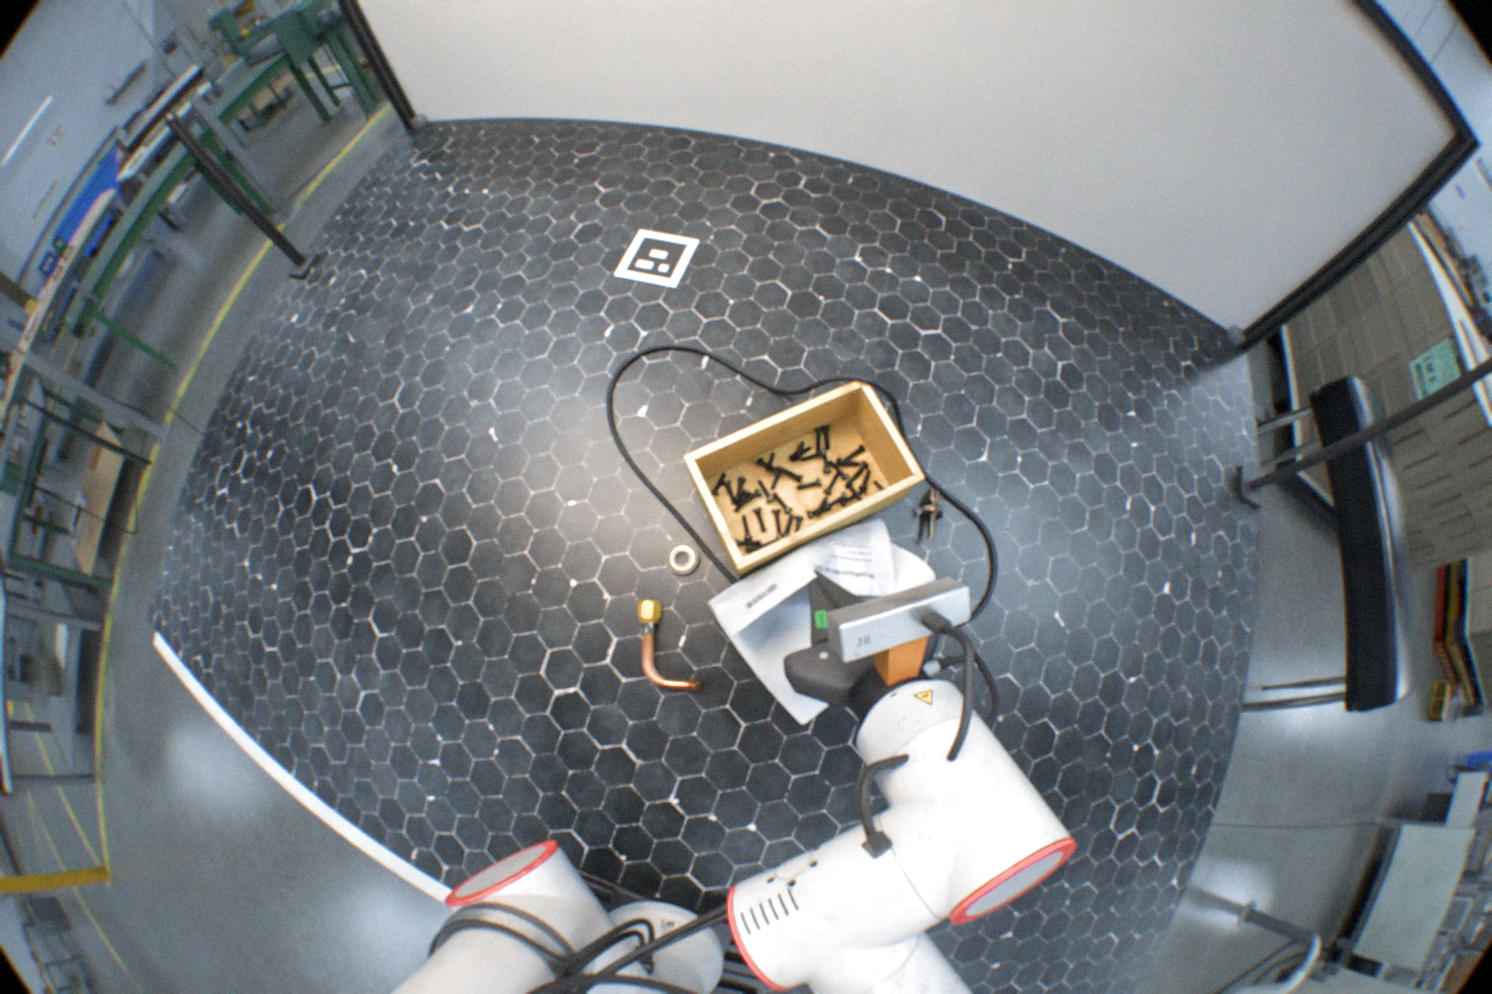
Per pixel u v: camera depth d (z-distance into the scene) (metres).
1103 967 0.425
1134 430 0.637
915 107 0.617
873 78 0.592
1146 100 0.422
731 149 0.774
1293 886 1.027
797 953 0.209
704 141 0.782
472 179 0.775
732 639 0.536
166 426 1.660
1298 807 1.157
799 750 0.536
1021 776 0.240
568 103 0.776
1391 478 0.678
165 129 1.457
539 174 0.768
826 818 0.514
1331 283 0.429
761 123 0.742
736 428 0.634
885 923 0.207
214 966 0.887
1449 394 0.189
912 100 0.607
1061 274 0.709
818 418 0.586
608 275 0.699
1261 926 0.906
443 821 0.504
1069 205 0.664
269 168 2.224
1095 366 0.664
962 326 0.676
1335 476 0.852
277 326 0.704
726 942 0.441
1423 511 0.927
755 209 0.732
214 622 0.558
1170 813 0.488
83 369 1.638
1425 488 0.860
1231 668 0.539
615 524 0.603
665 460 0.624
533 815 0.512
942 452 0.626
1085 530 0.598
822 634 0.401
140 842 1.036
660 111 0.764
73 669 1.088
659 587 0.584
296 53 1.435
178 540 0.594
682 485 0.615
